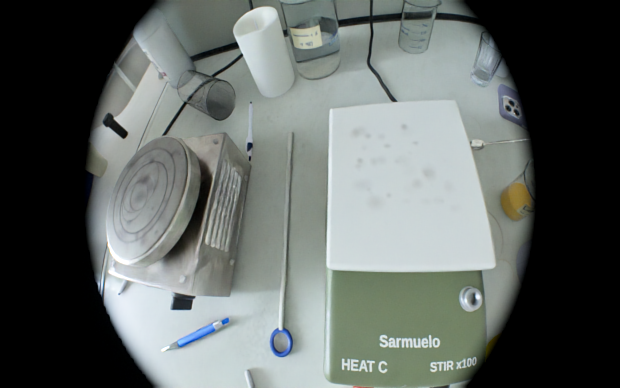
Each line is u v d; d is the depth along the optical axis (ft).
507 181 0.895
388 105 0.772
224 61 1.767
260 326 0.908
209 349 0.910
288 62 1.321
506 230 0.821
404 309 0.603
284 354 0.827
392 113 0.755
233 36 1.719
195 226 0.803
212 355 0.897
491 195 0.893
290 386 0.793
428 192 0.621
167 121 1.633
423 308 0.592
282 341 0.867
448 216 0.582
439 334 0.555
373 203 0.646
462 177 0.613
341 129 0.776
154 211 0.736
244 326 0.922
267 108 1.408
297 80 1.450
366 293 0.645
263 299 0.951
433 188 0.622
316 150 1.195
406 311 0.600
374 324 0.607
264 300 0.948
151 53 1.443
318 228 1.021
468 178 0.607
